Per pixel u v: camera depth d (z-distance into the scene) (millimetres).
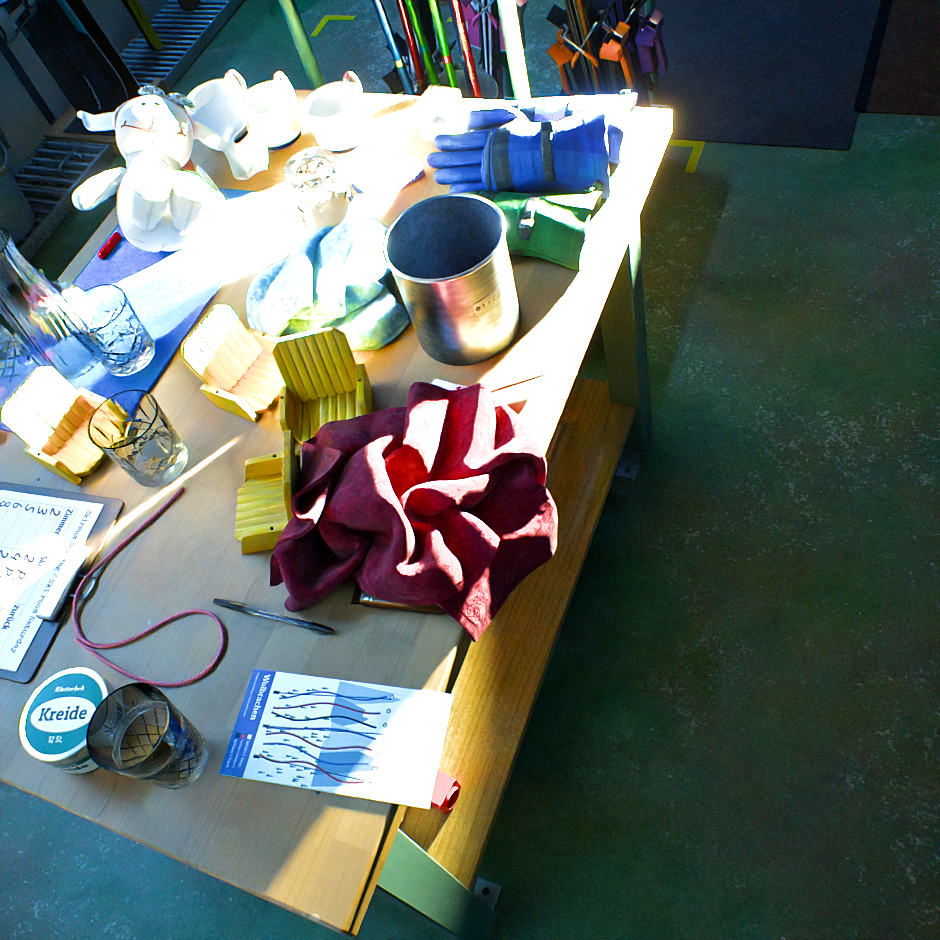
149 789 861
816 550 1665
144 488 1075
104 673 943
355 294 1142
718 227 2175
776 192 2201
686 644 1616
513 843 1487
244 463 1065
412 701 855
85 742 846
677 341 2006
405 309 1141
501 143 1187
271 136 1372
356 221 1156
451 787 1325
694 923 1370
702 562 1698
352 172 1338
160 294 1264
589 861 1449
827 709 1505
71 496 1087
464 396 1019
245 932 1495
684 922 1374
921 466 1716
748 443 1822
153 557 1015
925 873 1346
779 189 2205
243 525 1004
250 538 966
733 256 2113
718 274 2091
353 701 867
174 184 1184
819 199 2159
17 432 1082
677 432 1872
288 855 799
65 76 2800
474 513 953
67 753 844
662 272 2131
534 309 1108
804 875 1376
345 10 3117
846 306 1964
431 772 813
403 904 1012
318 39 3046
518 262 1159
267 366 1138
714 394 1906
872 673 1522
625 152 1237
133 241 1266
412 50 1597
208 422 1114
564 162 1162
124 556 1024
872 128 2257
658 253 2168
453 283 964
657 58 1973
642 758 1521
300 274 1127
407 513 915
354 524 910
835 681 1527
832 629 1578
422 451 960
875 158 2197
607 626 1665
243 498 1026
